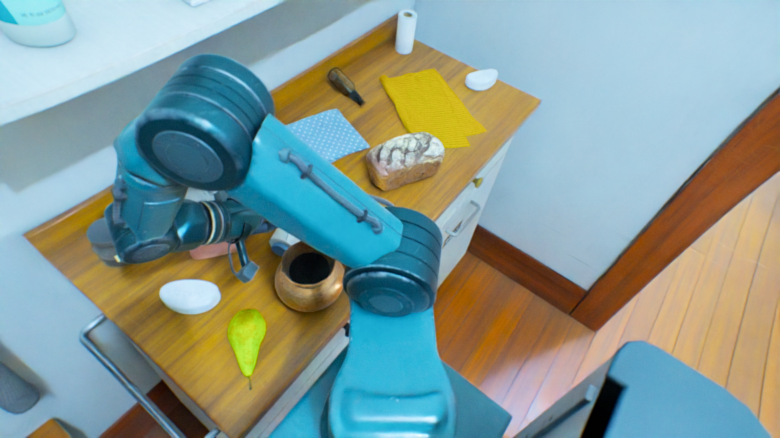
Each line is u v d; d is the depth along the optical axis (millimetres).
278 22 987
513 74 1341
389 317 495
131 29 570
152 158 377
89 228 774
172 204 465
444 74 1278
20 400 790
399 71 1269
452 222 1294
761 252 2086
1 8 494
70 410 1113
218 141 347
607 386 383
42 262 835
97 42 547
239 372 719
